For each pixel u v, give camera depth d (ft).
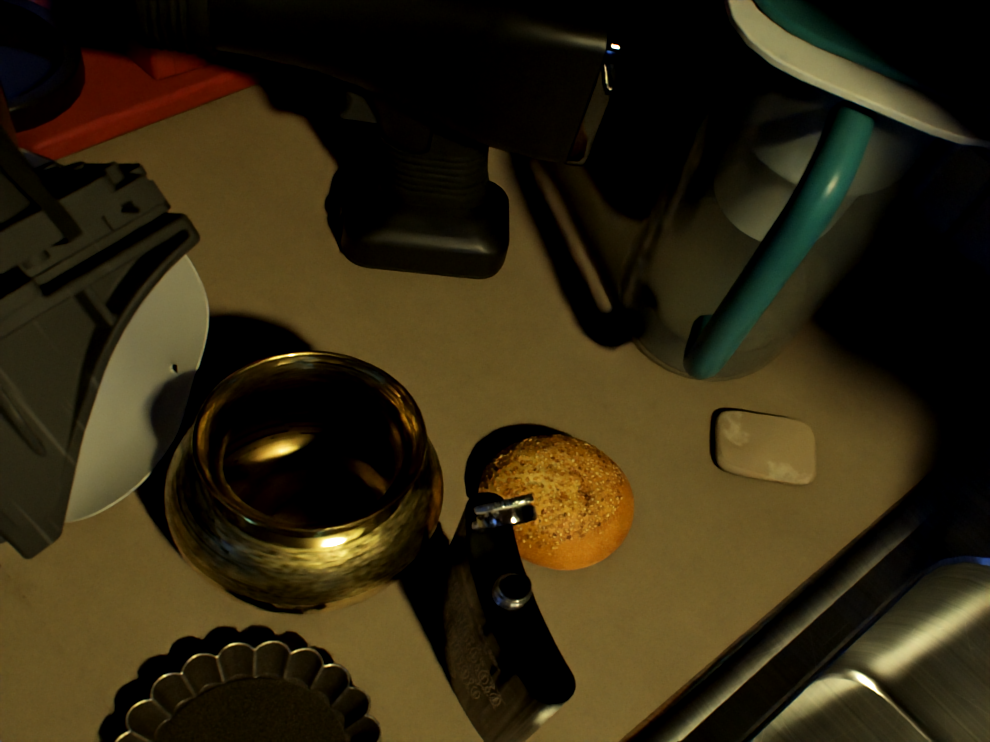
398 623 1.547
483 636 1.295
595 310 1.979
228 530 1.322
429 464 1.463
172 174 1.904
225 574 1.334
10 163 0.930
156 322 1.450
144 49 1.869
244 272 1.825
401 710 1.478
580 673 1.575
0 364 1.009
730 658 1.637
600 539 1.621
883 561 1.818
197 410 1.656
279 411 1.589
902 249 2.259
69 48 1.841
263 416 1.581
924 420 2.036
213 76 1.970
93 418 1.516
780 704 1.621
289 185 1.960
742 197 1.653
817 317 2.118
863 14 1.321
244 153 1.975
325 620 1.522
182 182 1.900
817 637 1.702
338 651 1.502
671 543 1.740
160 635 1.452
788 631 1.691
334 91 2.127
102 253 1.041
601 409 1.855
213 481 1.266
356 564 1.357
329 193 1.974
